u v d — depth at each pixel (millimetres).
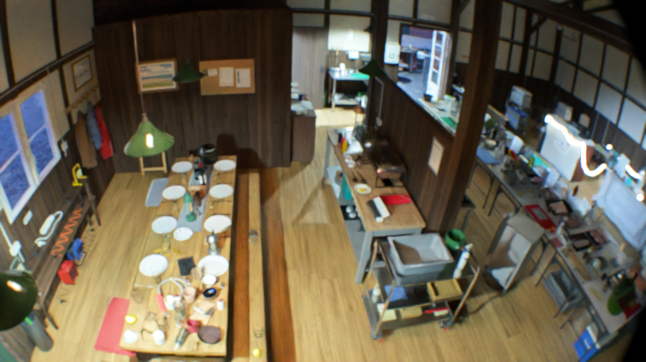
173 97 5310
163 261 3157
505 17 7448
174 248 3315
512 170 4742
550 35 7604
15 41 2643
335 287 3918
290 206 5211
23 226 3055
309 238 4628
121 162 5870
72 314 3380
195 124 5597
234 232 4717
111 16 5244
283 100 5465
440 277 2810
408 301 2999
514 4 7184
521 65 8145
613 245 3083
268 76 5241
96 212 4619
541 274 3808
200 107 5443
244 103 5462
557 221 3626
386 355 3120
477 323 3319
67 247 3666
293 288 3914
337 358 3130
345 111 8433
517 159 4469
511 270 3476
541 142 6884
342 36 7905
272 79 5273
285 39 4919
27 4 2689
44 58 3322
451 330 3292
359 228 4388
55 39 3499
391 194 3952
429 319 3173
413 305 2954
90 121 4642
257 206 4429
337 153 4756
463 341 3146
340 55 8179
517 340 3014
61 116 3930
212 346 2440
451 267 2902
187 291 2807
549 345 2835
